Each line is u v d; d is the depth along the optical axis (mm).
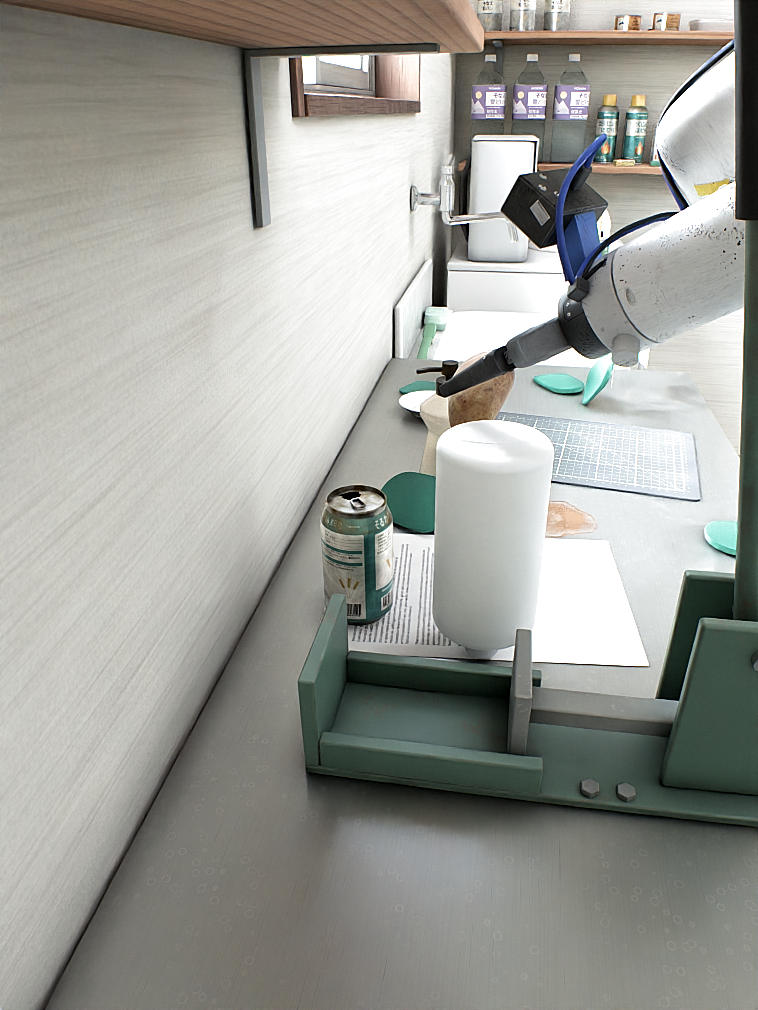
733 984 397
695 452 1019
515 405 1190
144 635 497
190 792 523
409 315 1515
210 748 560
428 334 1610
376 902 448
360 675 606
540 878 460
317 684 505
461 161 2437
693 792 507
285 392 775
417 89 1498
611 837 486
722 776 498
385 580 672
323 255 884
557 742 551
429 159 1809
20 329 345
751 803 497
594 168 2164
